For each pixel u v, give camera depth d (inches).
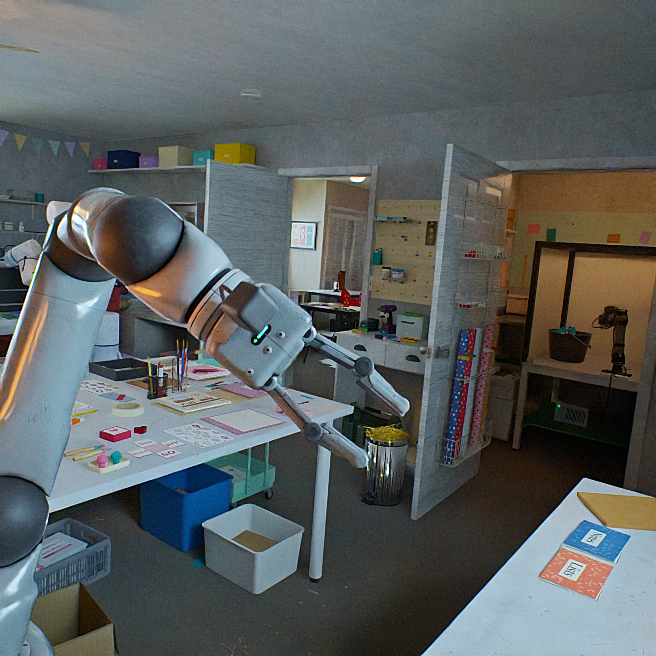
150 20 103.40
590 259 192.30
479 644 35.24
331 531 116.65
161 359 118.33
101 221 16.84
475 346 130.28
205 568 100.34
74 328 25.96
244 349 16.63
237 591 94.41
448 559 109.12
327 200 329.70
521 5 86.56
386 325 159.31
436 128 152.74
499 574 43.25
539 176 226.74
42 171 228.92
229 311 13.84
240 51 116.75
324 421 89.35
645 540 50.38
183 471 119.90
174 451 69.46
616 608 39.99
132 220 16.50
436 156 153.31
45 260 26.03
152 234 16.62
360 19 96.17
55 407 25.98
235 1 92.56
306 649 82.00
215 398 91.53
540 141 136.64
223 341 16.56
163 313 17.10
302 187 337.66
